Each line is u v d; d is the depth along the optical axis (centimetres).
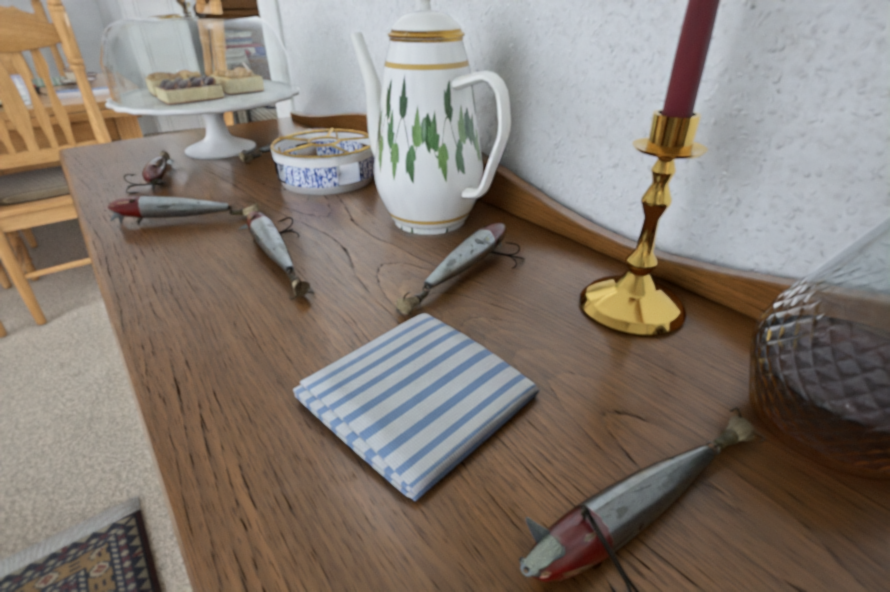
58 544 114.0
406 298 41.9
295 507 26.6
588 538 22.4
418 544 24.8
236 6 339.4
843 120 34.8
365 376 33.4
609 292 41.9
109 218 61.3
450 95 48.7
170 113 70.6
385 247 53.8
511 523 25.7
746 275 41.2
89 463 134.4
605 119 49.9
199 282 47.5
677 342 38.9
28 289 184.1
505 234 51.6
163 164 72.8
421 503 26.8
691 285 45.0
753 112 39.1
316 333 40.2
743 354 37.6
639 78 45.7
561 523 23.1
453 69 48.1
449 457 28.3
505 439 30.6
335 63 91.2
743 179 41.3
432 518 26.0
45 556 111.6
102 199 67.0
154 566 109.5
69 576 107.7
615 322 40.1
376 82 58.2
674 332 40.0
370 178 71.1
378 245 54.2
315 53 96.4
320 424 31.7
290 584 23.1
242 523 25.8
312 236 56.3
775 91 37.5
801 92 36.2
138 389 34.9
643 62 44.9
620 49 46.2
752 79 38.4
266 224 51.5
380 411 30.7
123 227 58.9
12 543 114.9
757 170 40.2
